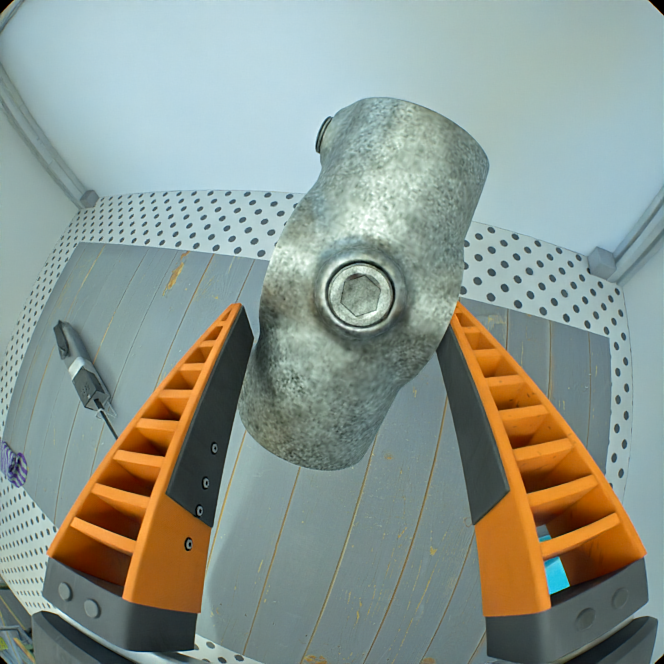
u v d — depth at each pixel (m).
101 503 0.055
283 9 0.206
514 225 0.421
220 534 0.312
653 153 0.182
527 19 0.140
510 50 0.186
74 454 0.365
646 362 0.287
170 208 0.544
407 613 0.253
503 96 0.244
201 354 0.095
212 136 0.416
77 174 0.541
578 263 0.401
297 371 0.099
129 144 0.444
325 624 0.256
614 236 0.336
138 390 0.397
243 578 0.288
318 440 0.103
